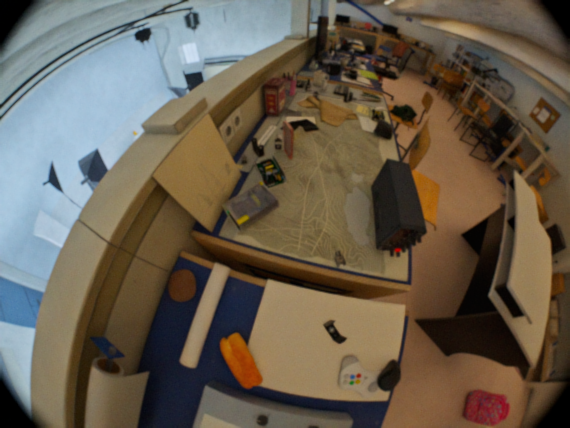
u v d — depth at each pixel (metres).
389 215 0.466
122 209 0.282
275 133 0.807
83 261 0.220
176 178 0.397
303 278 0.618
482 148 2.242
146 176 0.325
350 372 0.326
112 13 0.920
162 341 0.371
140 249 0.354
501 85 1.497
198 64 6.861
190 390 0.306
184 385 0.311
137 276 0.348
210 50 6.160
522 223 0.453
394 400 0.705
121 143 6.497
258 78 0.721
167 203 0.426
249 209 0.548
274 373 0.352
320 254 0.521
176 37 5.483
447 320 0.704
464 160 1.957
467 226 1.391
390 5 2.927
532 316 0.235
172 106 0.421
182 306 0.432
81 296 0.186
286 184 0.651
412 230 0.395
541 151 0.874
